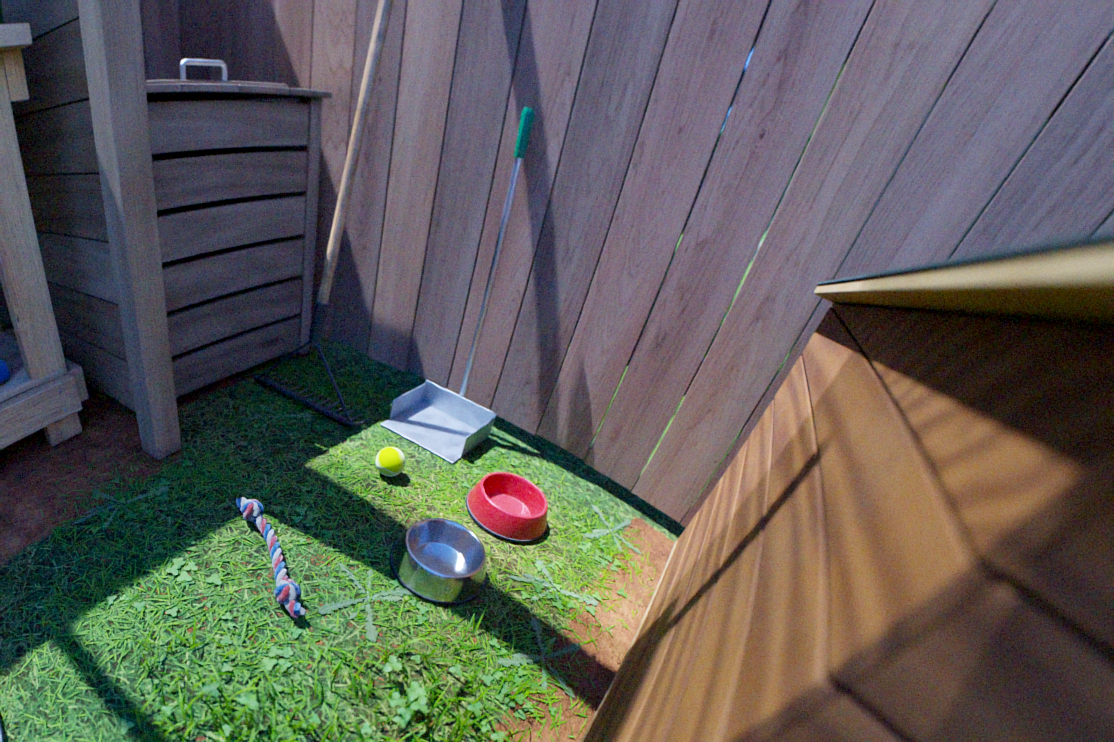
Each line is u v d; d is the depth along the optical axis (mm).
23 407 1016
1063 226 248
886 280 231
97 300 1020
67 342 1258
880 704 156
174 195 895
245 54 1009
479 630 836
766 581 314
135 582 896
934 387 167
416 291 1177
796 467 365
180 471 1101
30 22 599
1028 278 86
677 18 443
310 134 982
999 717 112
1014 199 275
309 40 882
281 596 832
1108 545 69
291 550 950
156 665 785
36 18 584
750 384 713
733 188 550
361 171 1053
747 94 448
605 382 954
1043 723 98
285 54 945
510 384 1144
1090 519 72
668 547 981
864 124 362
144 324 875
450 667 789
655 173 629
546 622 846
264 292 1241
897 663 144
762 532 386
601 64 567
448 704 708
